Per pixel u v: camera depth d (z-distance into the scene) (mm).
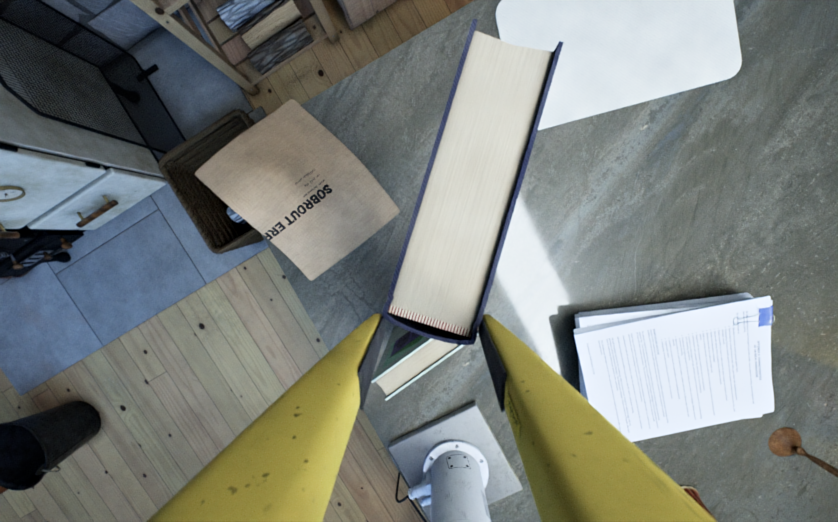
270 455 65
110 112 1060
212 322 1503
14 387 1573
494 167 146
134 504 1622
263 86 1380
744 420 591
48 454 1332
